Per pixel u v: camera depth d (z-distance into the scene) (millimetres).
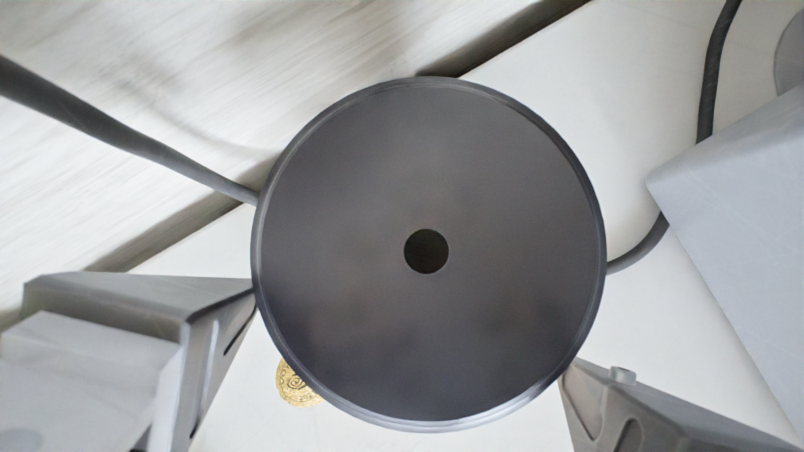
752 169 147
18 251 188
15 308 246
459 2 195
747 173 150
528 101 231
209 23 126
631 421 98
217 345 98
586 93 230
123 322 78
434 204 115
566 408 125
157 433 76
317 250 116
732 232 173
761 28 228
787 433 218
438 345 113
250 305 124
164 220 245
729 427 92
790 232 146
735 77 227
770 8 228
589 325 117
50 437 60
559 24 233
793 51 224
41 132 130
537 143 115
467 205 115
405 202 116
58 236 195
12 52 101
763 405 219
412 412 113
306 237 116
